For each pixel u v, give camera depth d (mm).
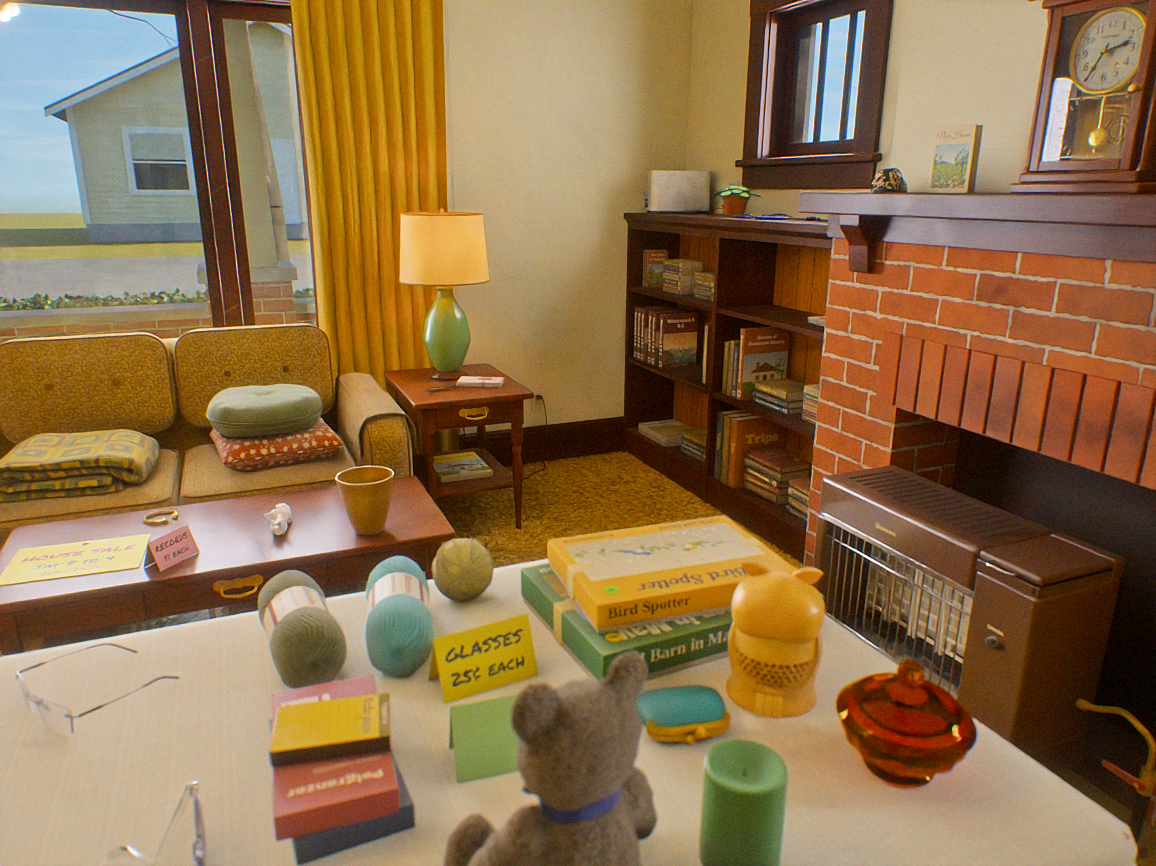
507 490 3696
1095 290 1732
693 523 1201
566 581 1074
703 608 1017
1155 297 1622
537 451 4024
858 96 2836
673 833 745
